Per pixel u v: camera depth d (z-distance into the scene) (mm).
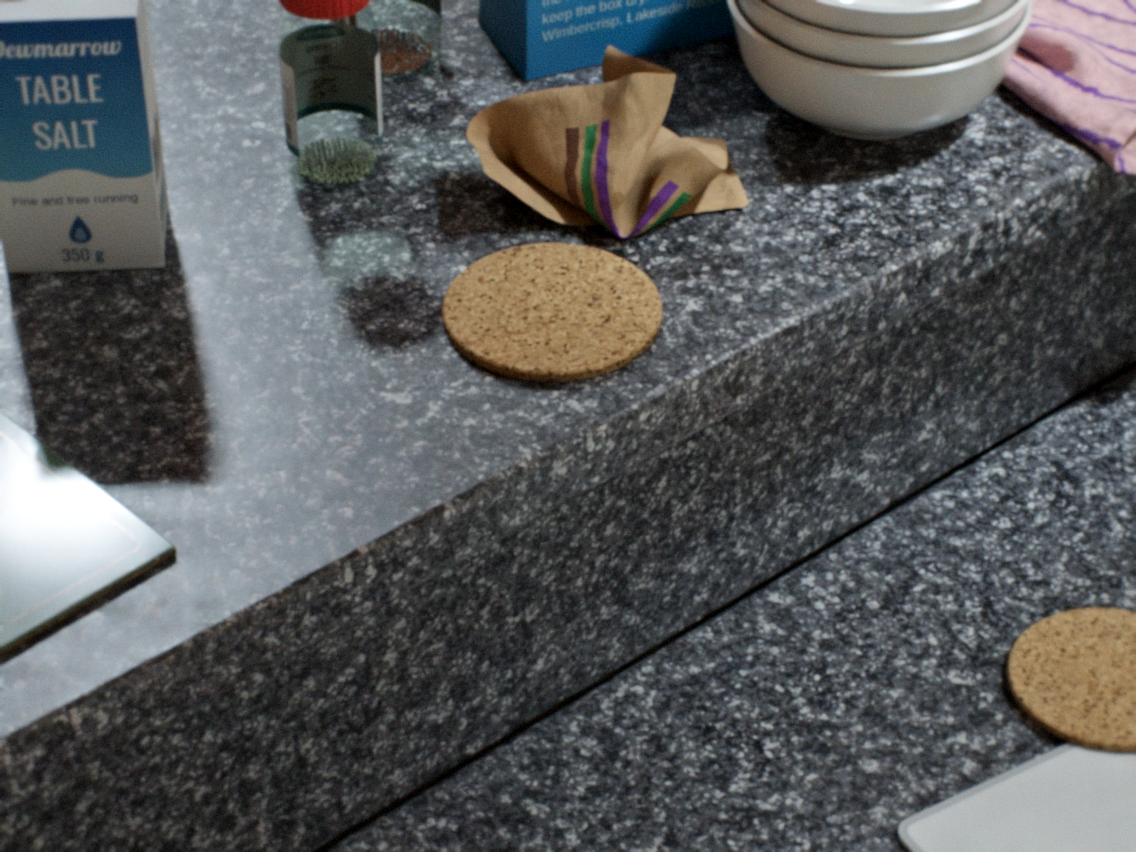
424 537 1112
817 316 1224
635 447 1180
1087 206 1332
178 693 1058
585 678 1307
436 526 1114
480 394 1173
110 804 1118
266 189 1296
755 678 1317
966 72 1273
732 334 1207
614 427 1162
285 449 1143
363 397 1171
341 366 1188
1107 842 1230
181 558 1089
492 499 1130
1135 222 1441
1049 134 1336
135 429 1153
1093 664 1314
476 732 1269
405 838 1235
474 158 1318
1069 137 1334
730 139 1332
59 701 1025
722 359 1194
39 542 1088
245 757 1162
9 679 1034
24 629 1049
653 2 1376
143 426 1155
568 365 1179
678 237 1266
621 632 1308
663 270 1245
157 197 1221
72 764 1037
